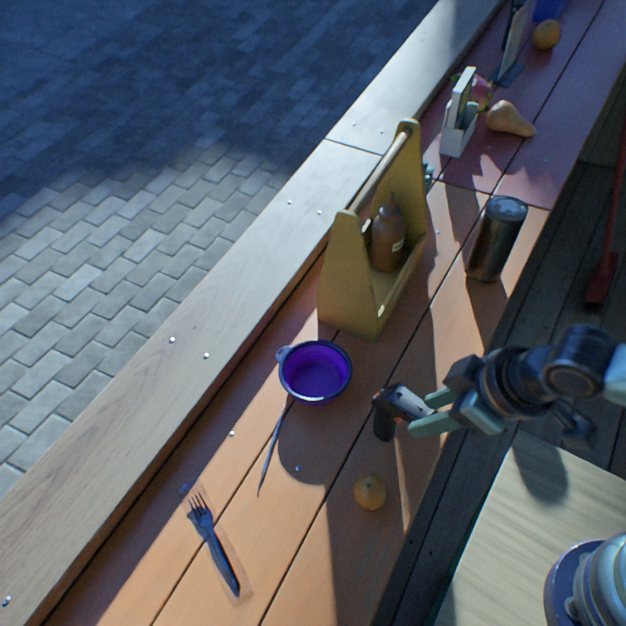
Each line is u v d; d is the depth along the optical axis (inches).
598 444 75.78
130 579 32.30
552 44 62.95
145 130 123.44
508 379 20.37
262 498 34.60
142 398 36.98
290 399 38.69
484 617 30.94
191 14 153.42
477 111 57.13
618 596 25.65
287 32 146.59
